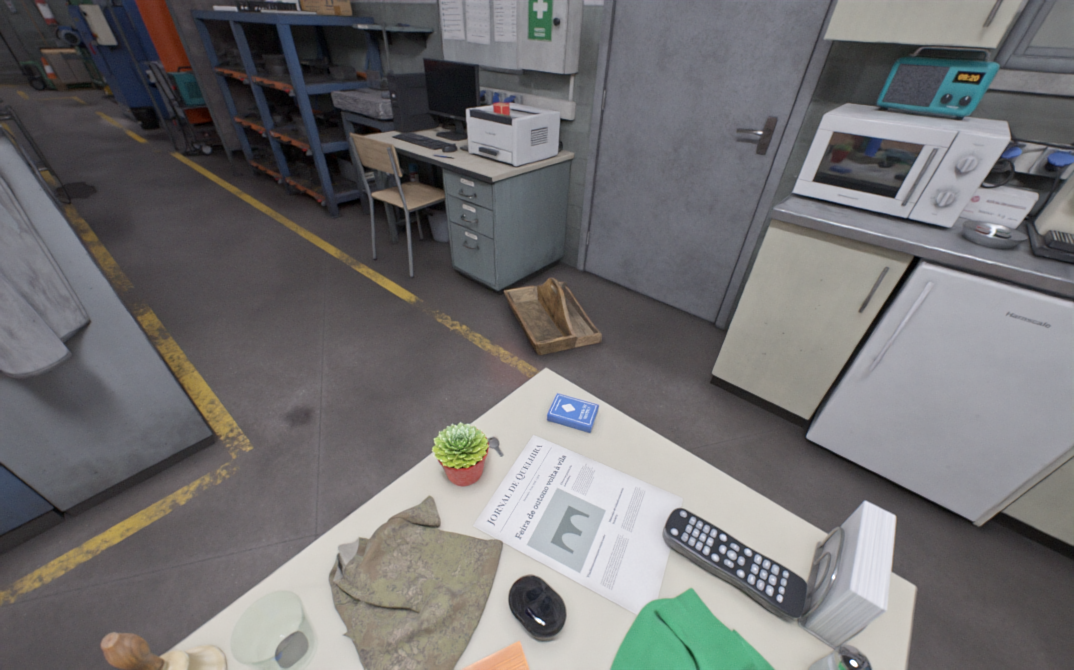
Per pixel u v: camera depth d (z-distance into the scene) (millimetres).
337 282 2687
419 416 1811
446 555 625
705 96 1936
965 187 1222
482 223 2358
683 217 2265
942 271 1209
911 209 1323
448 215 2535
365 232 3311
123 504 1453
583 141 2455
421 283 2708
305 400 1865
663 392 1973
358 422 1774
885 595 483
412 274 2745
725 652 532
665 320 2453
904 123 1268
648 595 591
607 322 2419
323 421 1773
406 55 3103
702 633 549
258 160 4242
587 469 754
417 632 535
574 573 612
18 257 1062
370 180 3785
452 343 2221
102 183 4030
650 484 736
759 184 1952
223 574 1283
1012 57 1358
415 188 2827
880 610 475
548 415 834
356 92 3059
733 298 2268
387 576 581
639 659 532
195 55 3732
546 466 757
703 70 1895
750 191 1991
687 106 2005
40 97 7514
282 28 2747
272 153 4041
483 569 602
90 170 4331
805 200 1490
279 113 3818
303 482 1541
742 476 1618
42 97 7520
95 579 1261
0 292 951
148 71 5262
